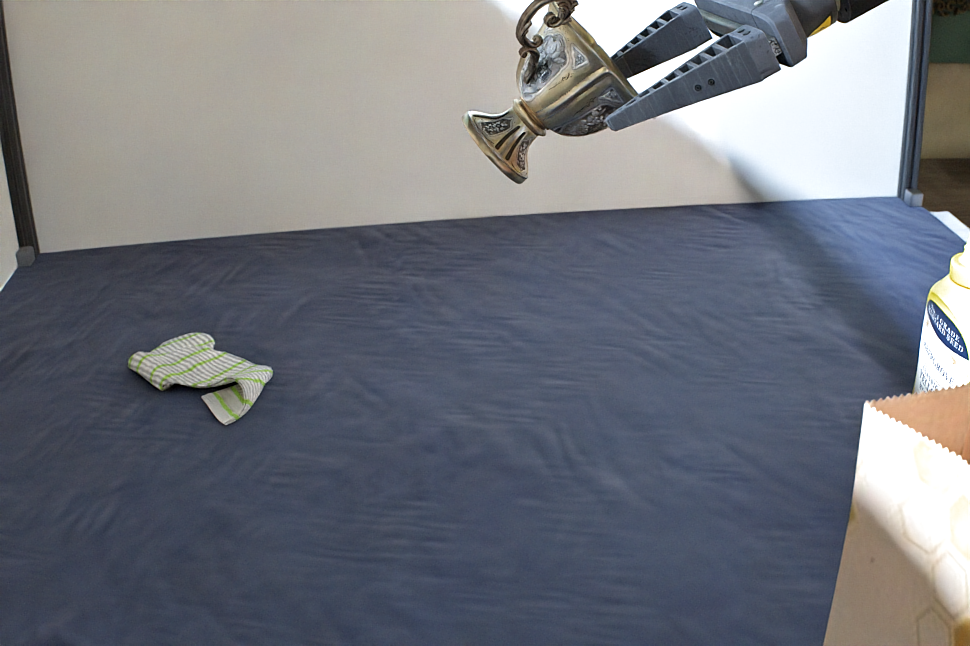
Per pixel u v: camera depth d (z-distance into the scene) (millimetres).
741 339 1000
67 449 848
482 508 776
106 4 1125
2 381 953
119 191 1221
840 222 1263
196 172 1225
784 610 665
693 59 586
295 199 1255
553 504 778
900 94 1284
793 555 715
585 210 1305
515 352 987
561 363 967
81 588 690
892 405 405
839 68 1261
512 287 1113
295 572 712
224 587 696
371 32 1181
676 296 1086
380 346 1003
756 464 815
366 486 802
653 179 1297
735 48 561
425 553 730
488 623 665
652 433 860
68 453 843
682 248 1196
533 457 834
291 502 784
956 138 1841
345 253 1204
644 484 797
